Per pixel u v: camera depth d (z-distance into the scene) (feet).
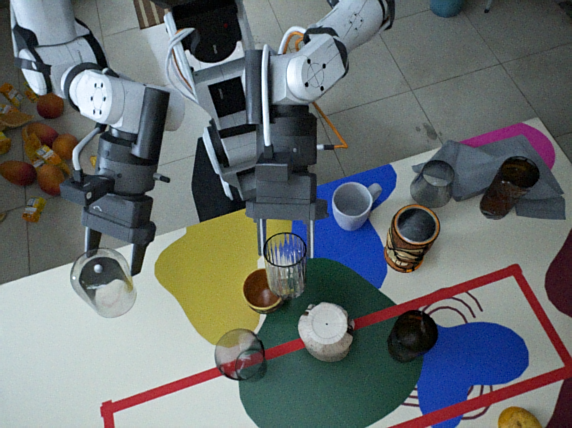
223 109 3.935
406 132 6.653
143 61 7.643
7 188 6.710
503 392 2.875
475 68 7.085
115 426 2.947
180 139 6.882
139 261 2.375
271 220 3.517
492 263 3.246
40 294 3.382
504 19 7.491
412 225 3.113
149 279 3.374
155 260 3.438
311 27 2.136
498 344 3.004
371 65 7.258
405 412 2.865
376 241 3.381
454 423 2.819
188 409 2.961
